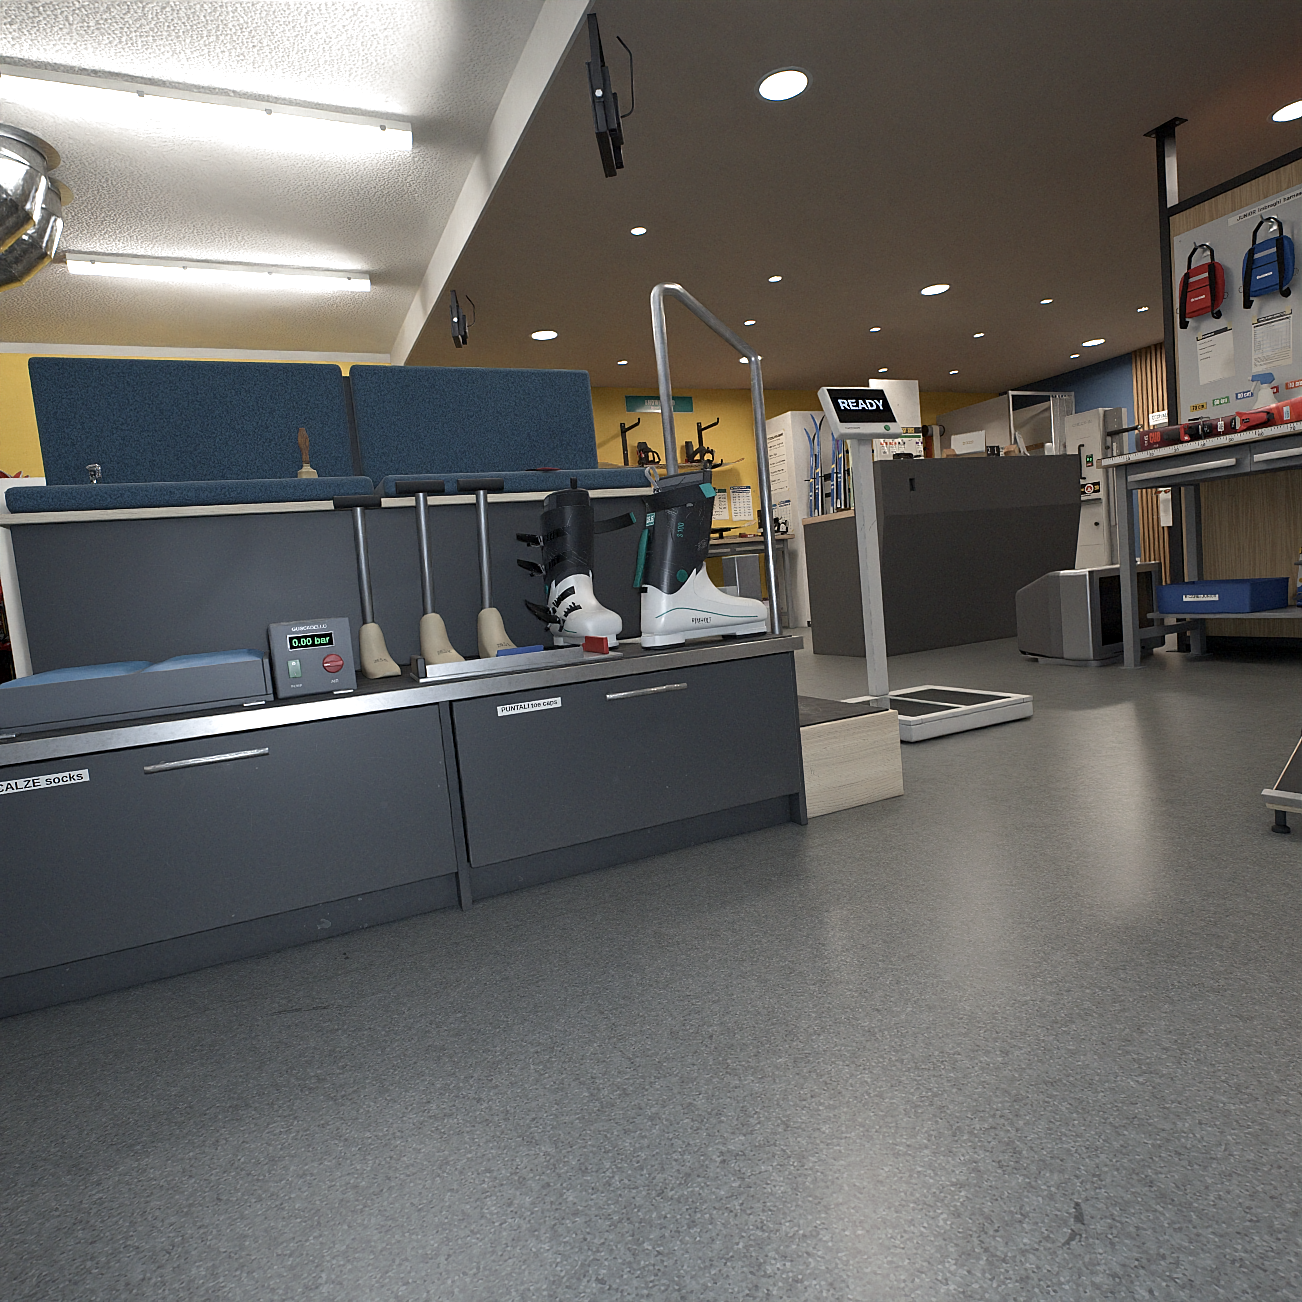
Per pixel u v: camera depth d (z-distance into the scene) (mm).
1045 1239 668
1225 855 1414
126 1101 987
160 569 1722
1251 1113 788
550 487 2063
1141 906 1250
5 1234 784
